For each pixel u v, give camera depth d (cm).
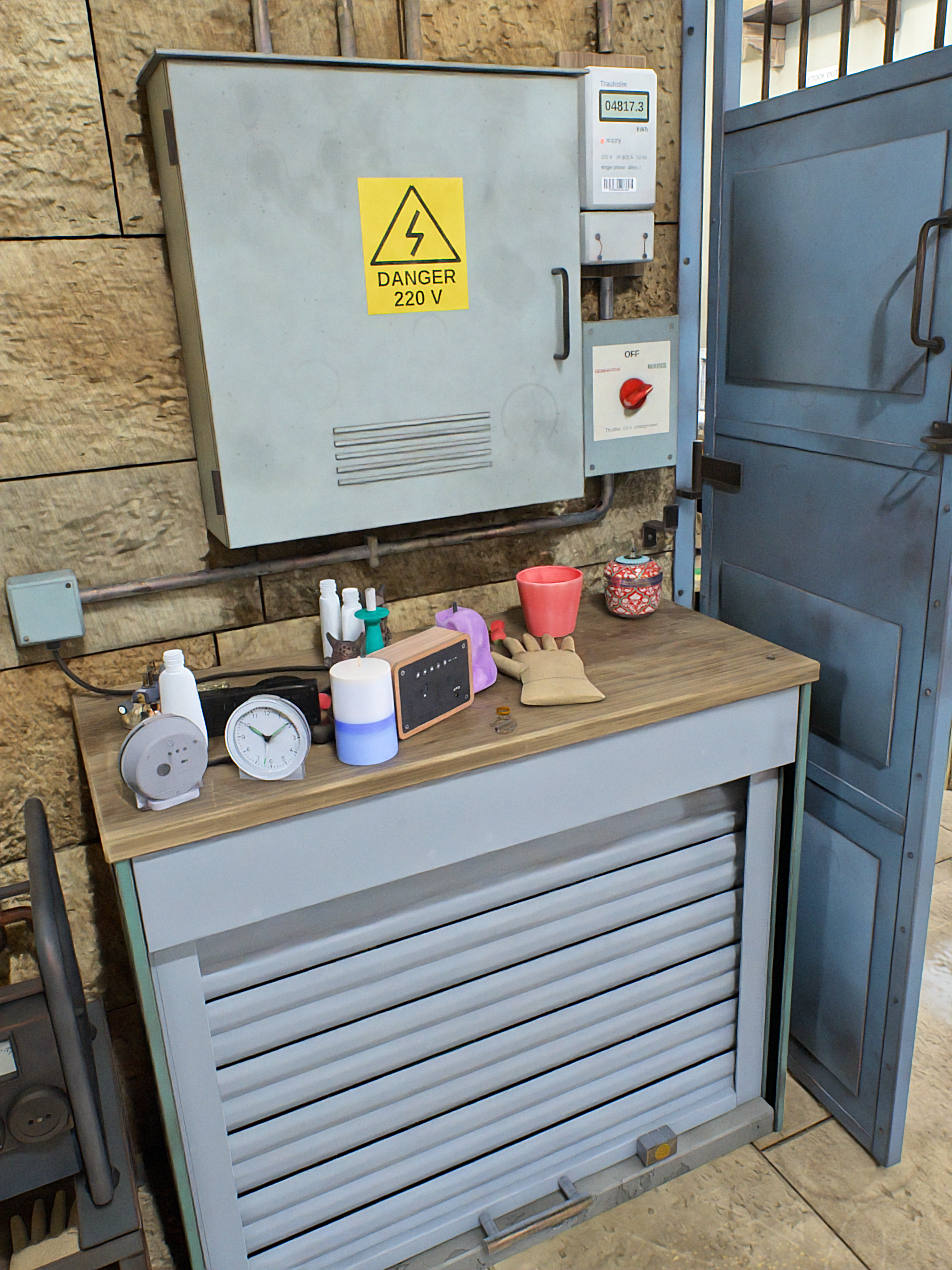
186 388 143.8
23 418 136.0
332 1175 141.6
